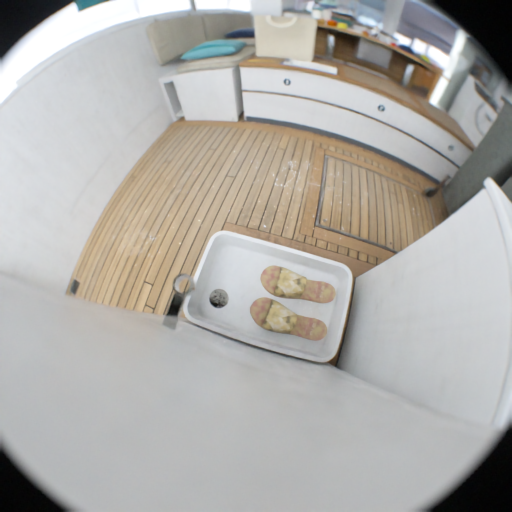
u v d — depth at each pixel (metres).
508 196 0.202
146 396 0.089
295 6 1.016
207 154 0.989
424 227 0.744
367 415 0.126
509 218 0.081
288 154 0.950
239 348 0.420
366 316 0.503
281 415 0.121
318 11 0.492
